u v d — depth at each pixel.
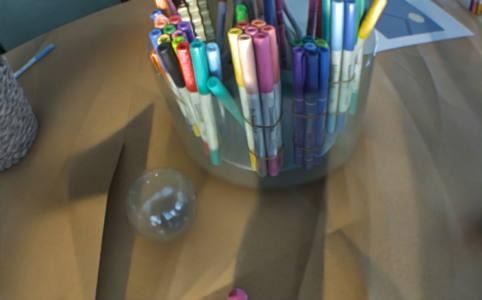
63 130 0.549
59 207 0.444
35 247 0.426
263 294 0.346
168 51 0.267
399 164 0.382
